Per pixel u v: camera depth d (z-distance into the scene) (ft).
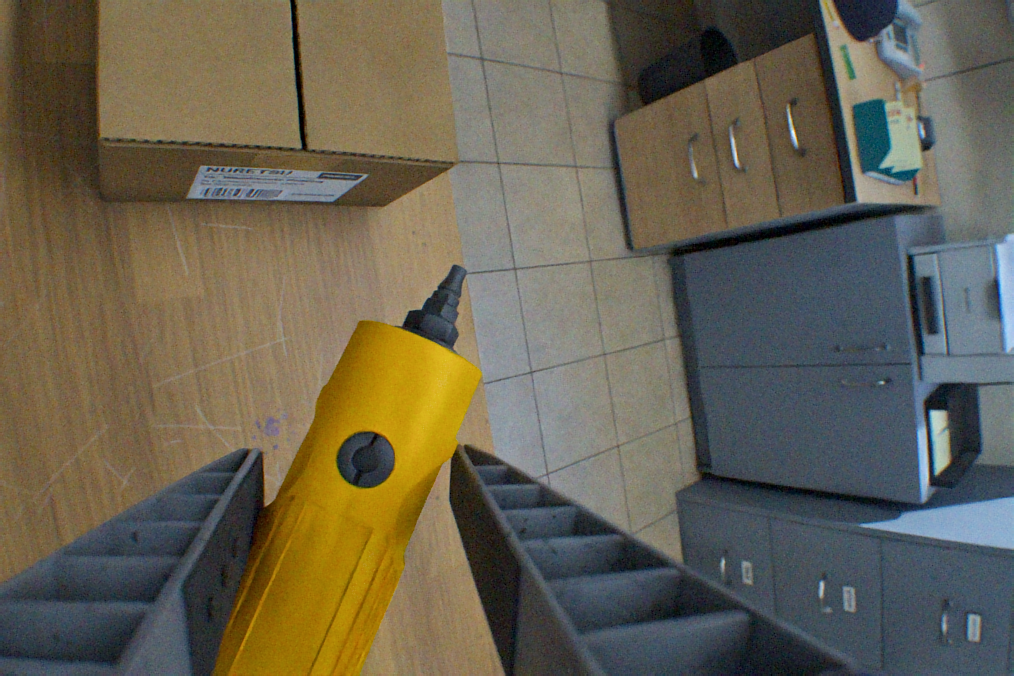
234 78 0.922
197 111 0.885
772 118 4.503
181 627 0.259
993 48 4.753
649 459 6.108
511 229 5.141
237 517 0.384
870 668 4.726
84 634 0.228
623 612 0.297
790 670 0.240
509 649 0.316
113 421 1.094
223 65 0.912
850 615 4.844
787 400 5.503
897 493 4.760
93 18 1.086
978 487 4.891
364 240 1.449
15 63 0.995
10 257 0.994
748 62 4.571
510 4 5.283
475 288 4.869
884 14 3.971
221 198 1.200
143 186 1.042
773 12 6.221
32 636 0.222
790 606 5.336
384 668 1.412
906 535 4.382
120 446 1.099
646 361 6.164
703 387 6.268
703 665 0.256
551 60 5.560
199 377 1.201
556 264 5.454
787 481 5.621
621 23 6.253
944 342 4.389
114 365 1.102
